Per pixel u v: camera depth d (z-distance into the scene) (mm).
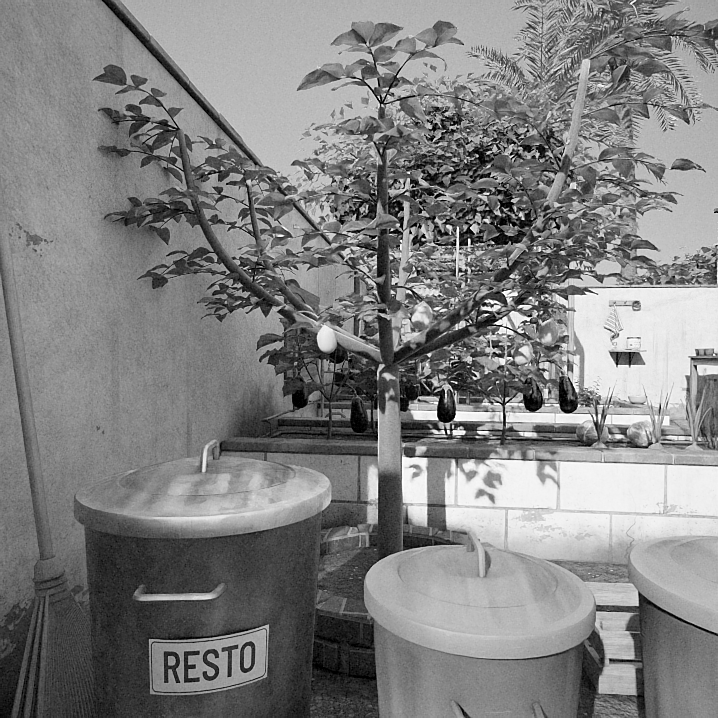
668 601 795
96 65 1495
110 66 1376
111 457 1591
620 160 1427
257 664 820
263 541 814
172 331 1950
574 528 2216
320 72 1056
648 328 7560
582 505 2212
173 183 1945
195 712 794
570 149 1408
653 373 7561
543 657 748
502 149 9692
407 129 1000
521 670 740
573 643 755
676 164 1373
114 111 1581
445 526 2280
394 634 807
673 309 7516
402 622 774
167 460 1925
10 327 1100
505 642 722
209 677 790
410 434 2977
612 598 1625
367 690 1354
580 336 7675
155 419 1840
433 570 870
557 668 761
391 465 1790
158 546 774
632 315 7583
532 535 2237
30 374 1266
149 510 784
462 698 748
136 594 742
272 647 843
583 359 7673
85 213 1455
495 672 738
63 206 1368
